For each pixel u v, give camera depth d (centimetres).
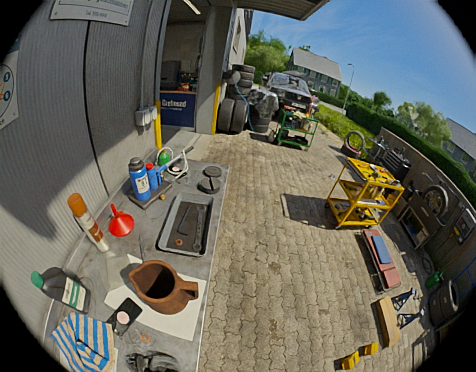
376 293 102.1
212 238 59.2
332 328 80.6
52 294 11.3
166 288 38.6
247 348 70.7
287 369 53.4
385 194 262.3
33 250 14.7
